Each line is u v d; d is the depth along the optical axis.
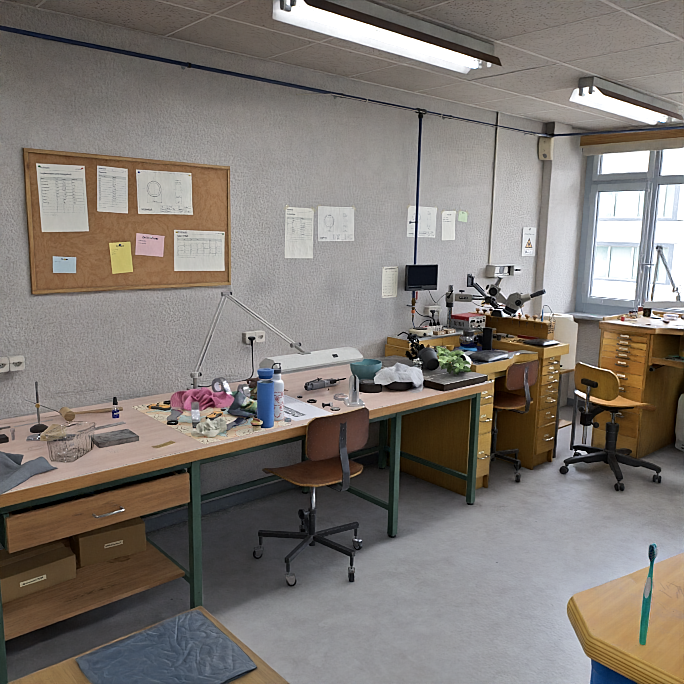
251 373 3.801
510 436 4.628
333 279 4.113
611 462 4.331
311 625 2.700
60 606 2.470
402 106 4.200
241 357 3.739
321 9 2.395
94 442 2.573
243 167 3.572
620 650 1.144
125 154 3.136
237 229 3.603
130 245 3.201
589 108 4.760
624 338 4.737
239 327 3.702
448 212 4.744
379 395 3.434
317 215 3.957
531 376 4.243
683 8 2.641
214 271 3.532
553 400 4.536
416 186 4.488
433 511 3.824
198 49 3.305
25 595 2.535
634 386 4.742
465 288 5.001
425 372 3.805
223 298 3.606
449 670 2.440
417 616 2.778
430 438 4.218
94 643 2.556
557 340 4.711
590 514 3.826
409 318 4.631
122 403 3.181
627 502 4.008
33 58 2.816
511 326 4.818
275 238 3.778
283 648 2.549
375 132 4.171
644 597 1.140
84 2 2.706
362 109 4.072
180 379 3.502
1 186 2.804
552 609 2.850
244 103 3.521
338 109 3.948
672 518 3.794
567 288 5.985
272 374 2.804
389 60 3.524
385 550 3.346
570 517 3.780
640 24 2.845
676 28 2.898
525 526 3.652
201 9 2.763
